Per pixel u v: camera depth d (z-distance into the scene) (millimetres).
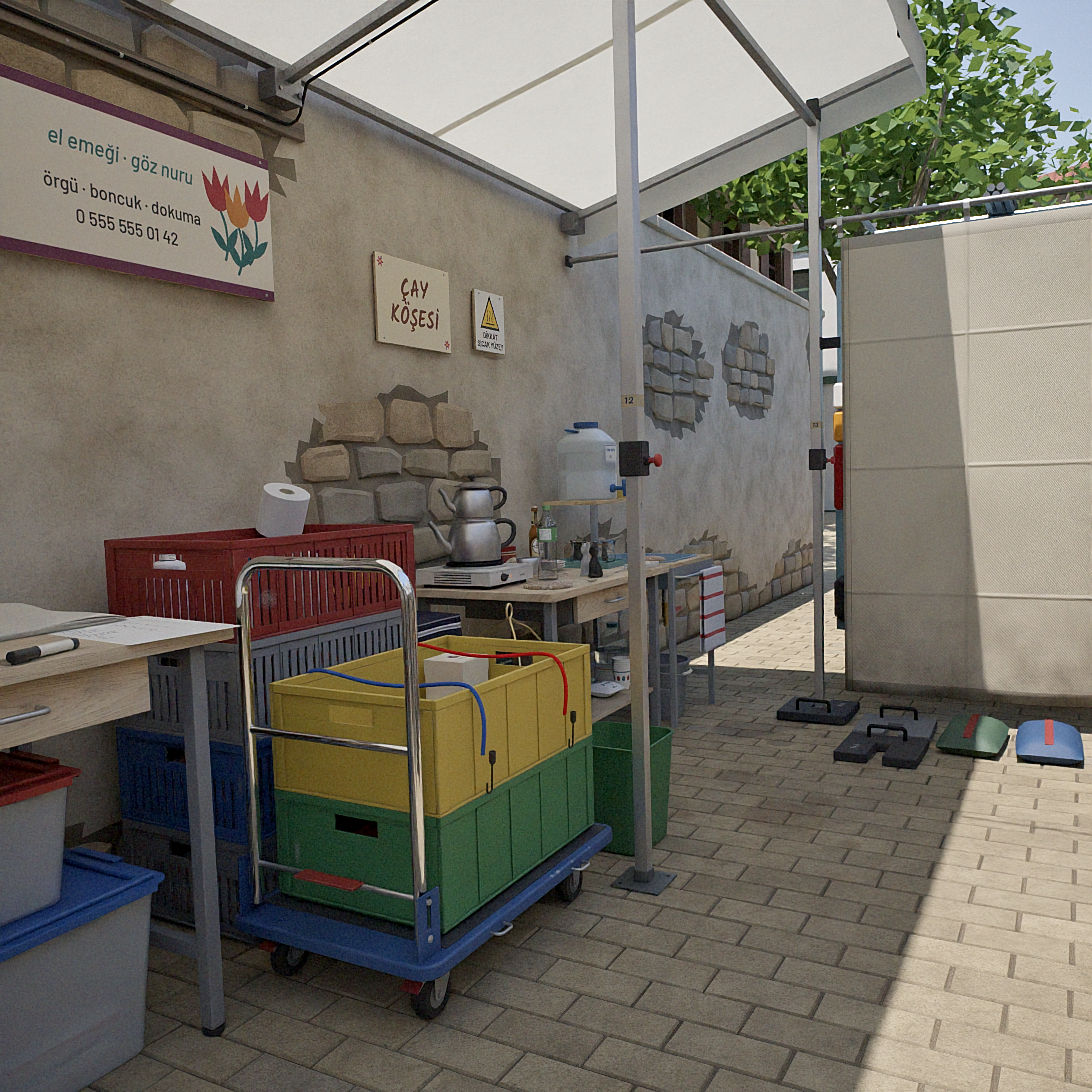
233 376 2560
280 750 1876
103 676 1489
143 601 2091
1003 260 3362
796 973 1842
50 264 2098
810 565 7981
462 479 3522
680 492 5385
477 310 3525
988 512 3447
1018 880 2221
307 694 1830
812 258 3637
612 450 3875
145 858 2154
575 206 4091
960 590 3510
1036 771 3000
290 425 2738
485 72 2907
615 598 3228
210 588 1988
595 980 1839
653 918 2099
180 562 2169
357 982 1858
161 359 2360
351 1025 1711
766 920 2062
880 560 3628
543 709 2030
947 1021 1667
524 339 3872
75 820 2165
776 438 7021
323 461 2860
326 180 2857
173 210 2350
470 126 3217
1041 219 3293
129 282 2274
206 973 1678
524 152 3501
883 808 2719
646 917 2093
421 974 1624
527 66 2923
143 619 1776
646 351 4924
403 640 1619
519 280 3841
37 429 2077
